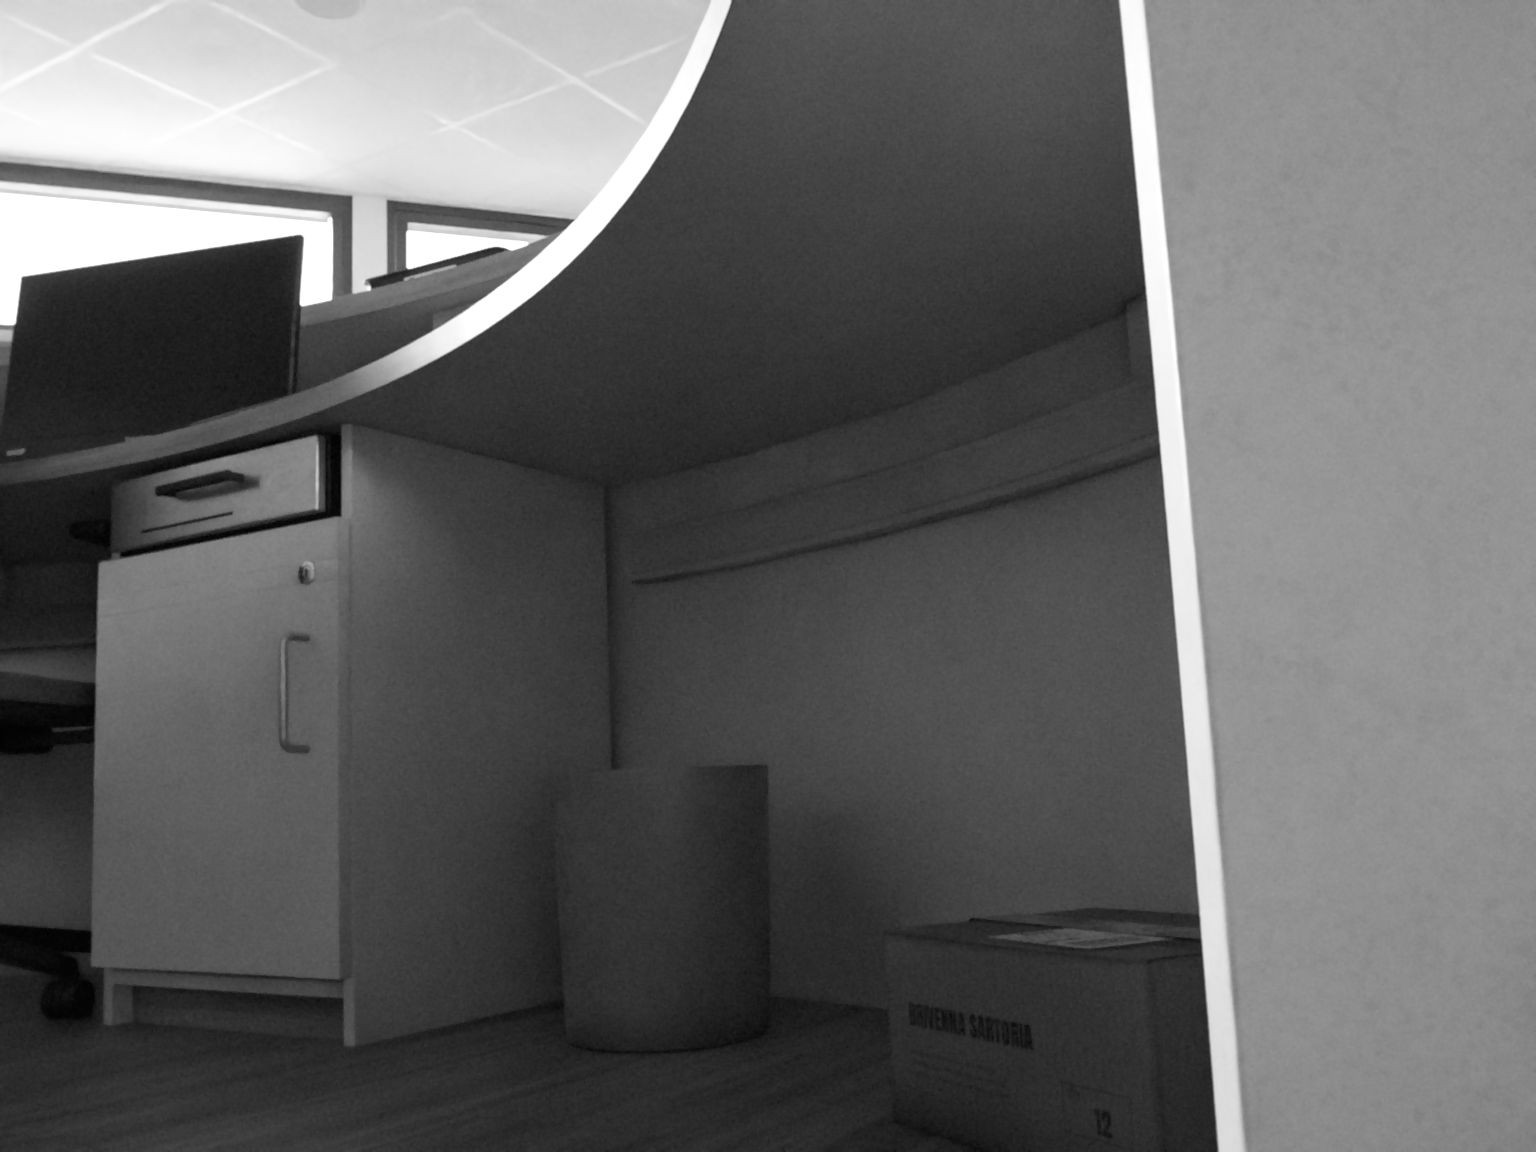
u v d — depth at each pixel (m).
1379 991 0.249
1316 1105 0.248
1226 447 0.265
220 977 1.713
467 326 1.409
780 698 1.867
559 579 1.983
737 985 1.515
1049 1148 0.958
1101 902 1.426
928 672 1.668
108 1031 1.765
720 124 0.975
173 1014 1.797
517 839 1.850
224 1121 1.227
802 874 1.817
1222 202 0.272
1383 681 0.256
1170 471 0.280
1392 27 0.273
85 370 2.362
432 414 1.672
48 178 5.699
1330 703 0.257
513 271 2.202
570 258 1.211
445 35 4.913
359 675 1.654
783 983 1.828
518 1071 1.405
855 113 0.968
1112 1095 0.908
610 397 1.635
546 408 1.669
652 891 1.493
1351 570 0.260
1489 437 0.260
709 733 1.956
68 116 5.341
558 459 1.923
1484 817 0.251
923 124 0.988
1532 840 0.250
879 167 1.055
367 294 2.354
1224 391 0.267
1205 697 0.261
